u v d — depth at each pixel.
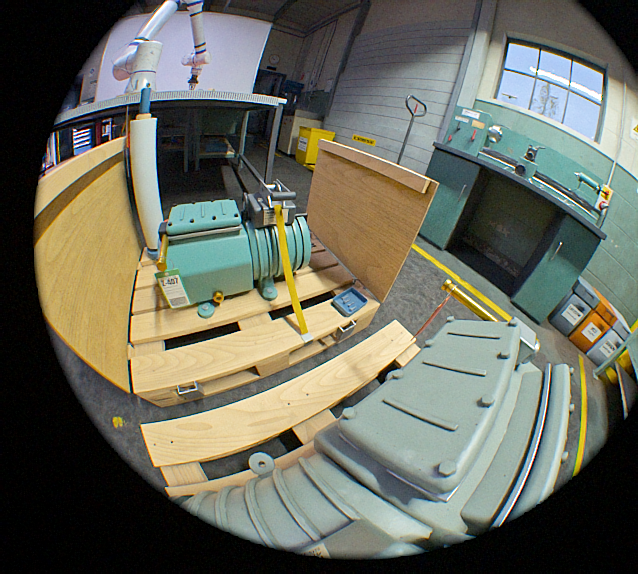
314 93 3.417
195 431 0.164
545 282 0.894
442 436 0.096
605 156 0.631
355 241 0.732
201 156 1.674
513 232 1.483
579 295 0.775
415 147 1.979
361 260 0.722
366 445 0.107
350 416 0.141
